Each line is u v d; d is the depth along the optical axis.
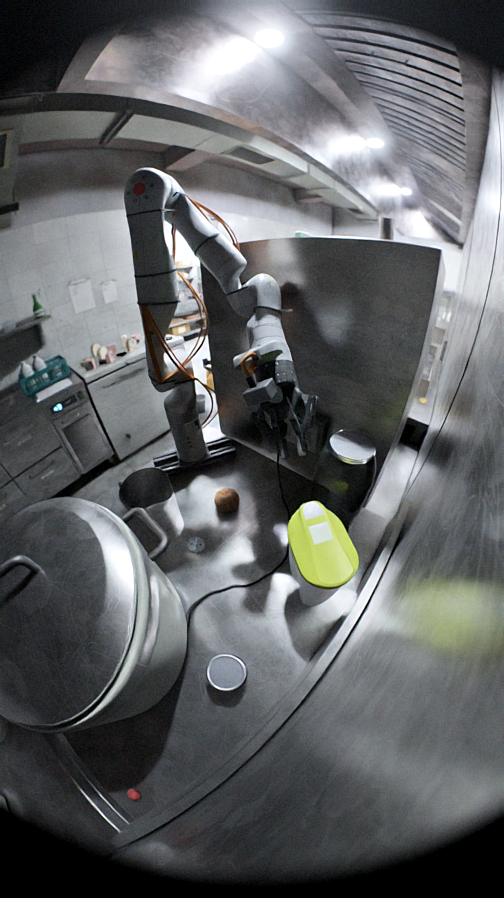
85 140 0.724
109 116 0.410
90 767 0.136
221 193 2.069
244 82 0.278
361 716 0.100
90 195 1.177
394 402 0.459
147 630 0.229
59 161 0.768
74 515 0.315
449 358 0.982
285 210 2.906
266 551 0.552
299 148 0.638
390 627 0.189
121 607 0.225
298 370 0.578
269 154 1.179
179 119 0.625
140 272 0.380
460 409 0.374
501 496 0.117
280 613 0.437
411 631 0.140
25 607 0.183
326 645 0.325
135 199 0.273
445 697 0.055
